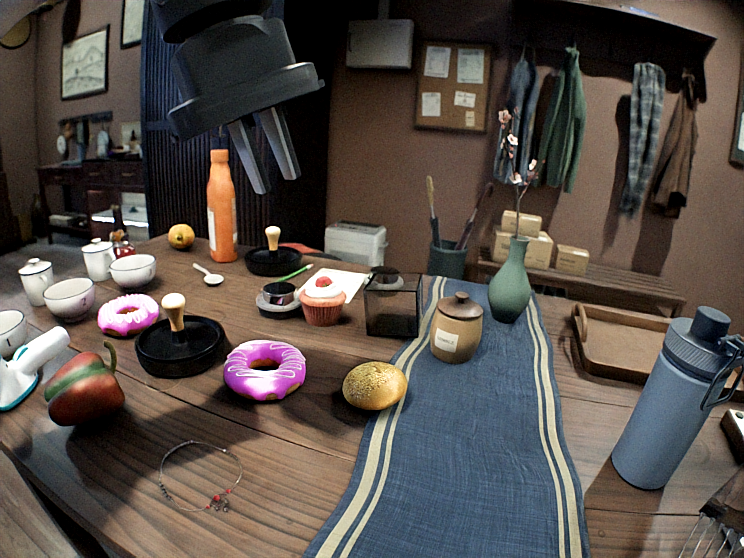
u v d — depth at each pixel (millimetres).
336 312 588
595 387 472
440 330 506
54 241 3165
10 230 2724
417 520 287
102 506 251
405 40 1819
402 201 2244
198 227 2017
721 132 1526
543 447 369
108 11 2331
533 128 1875
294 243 1799
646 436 295
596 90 1701
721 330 248
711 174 1626
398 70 1977
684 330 277
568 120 1667
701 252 1784
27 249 2900
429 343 566
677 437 272
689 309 1911
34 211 3071
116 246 760
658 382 289
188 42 207
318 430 385
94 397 315
